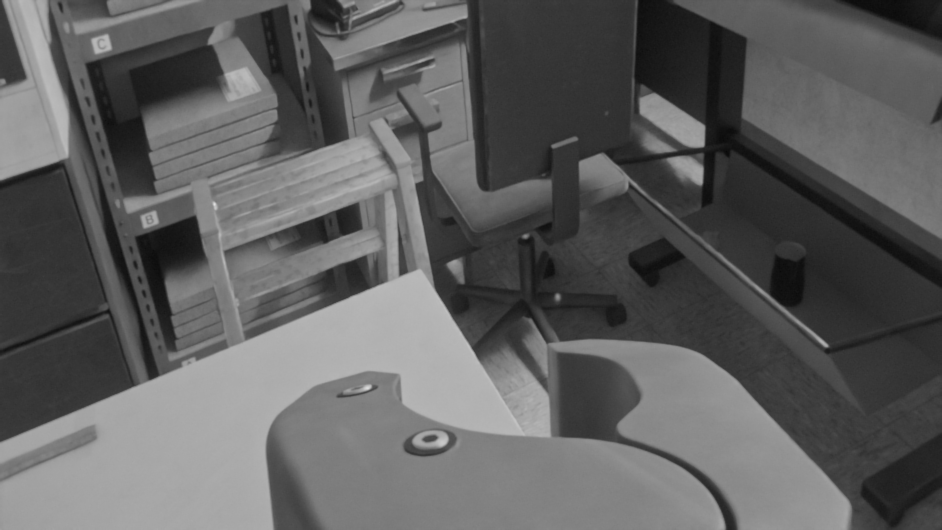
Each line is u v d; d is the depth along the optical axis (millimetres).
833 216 2106
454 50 2322
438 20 2264
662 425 118
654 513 96
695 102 3063
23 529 799
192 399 914
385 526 100
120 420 902
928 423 2024
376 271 2476
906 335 1932
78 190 1947
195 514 786
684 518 95
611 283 2612
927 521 1816
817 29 1741
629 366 143
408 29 2240
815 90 2720
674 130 3327
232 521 774
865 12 1664
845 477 1933
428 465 114
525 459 113
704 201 2571
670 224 2083
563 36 1803
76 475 846
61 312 2014
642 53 3320
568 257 2749
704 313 2445
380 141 1664
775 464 104
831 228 2111
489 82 1781
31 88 1792
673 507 97
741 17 1932
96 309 2069
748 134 3086
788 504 95
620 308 2429
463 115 2410
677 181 3028
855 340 1624
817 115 2738
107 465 851
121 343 2130
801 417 2090
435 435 121
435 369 901
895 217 2527
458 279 2733
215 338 2470
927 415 2044
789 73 2815
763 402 2145
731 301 2471
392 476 112
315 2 2381
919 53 1536
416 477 111
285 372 929
